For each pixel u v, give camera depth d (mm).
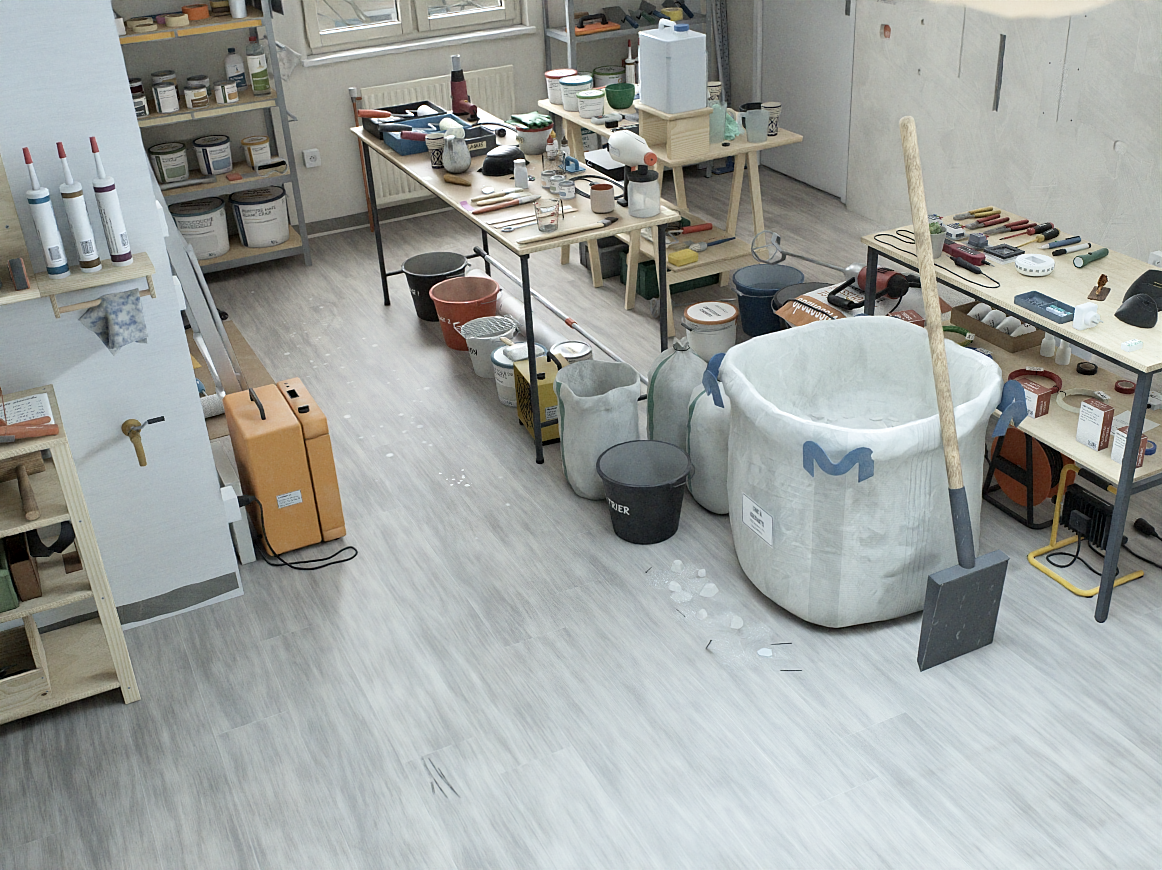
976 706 3089
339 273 6020
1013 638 3312
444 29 6444
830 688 3178
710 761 2974
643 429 4454
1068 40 4852
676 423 4024
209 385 4977
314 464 3763
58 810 2954
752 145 4786
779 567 3348
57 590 3112
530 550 3813
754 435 3311
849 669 3239
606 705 3170
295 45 6068
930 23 5521
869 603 3290
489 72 6444
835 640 3347
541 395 4283
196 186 5807
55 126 2940
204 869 2768
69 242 3062
